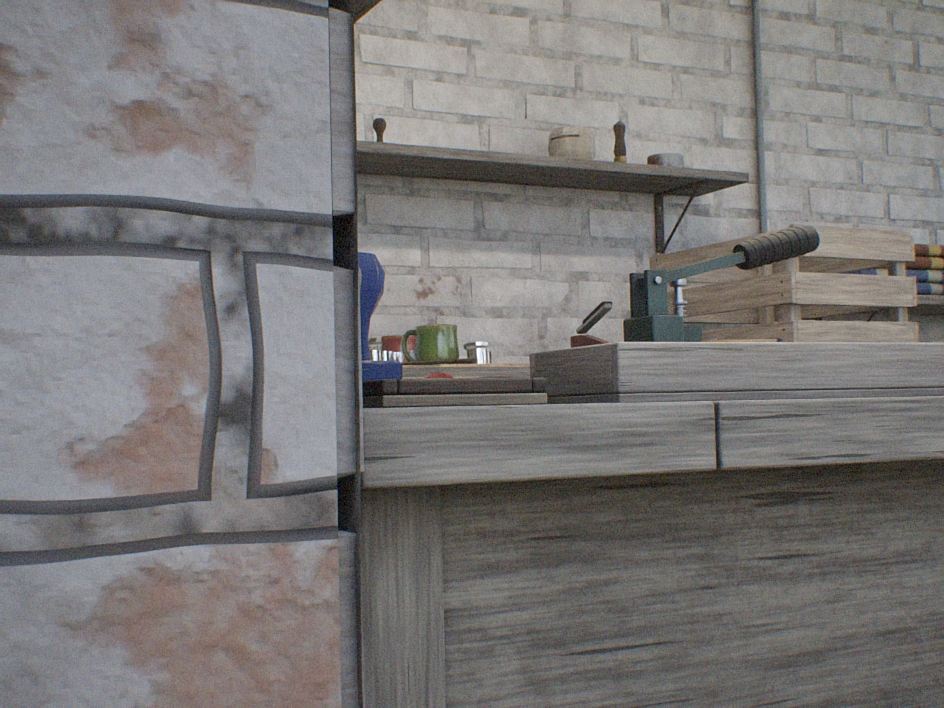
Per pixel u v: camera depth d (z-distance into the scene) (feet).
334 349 1.404
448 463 1.533
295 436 1.378
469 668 1.656
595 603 1.749
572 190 10.049
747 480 1.883
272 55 1.391
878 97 11.644
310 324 1.393
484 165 9.021
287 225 1.388
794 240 3.159
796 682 1.903
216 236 1.351
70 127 1.288
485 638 1.669
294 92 1.400
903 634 2.007
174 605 1.307
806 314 9.867
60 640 1.254
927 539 2.043
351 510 1.433
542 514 1.719
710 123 10.718
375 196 9.264
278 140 1.389
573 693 1.725
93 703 1.265
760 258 3.110
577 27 10.161
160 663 1.298
